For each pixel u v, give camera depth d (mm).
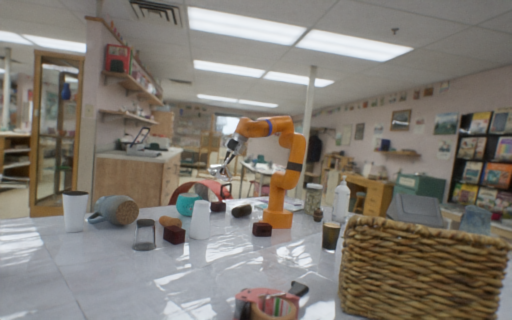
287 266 980
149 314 641
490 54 2919
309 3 2287
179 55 4193
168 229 1083
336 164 6445
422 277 665
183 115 10159
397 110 4958
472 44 2724
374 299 699
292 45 3281
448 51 2959
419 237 666
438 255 650
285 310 651
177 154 4299
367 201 4631
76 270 799
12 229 1041
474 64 3258
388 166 5065
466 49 2858
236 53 3816
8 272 750
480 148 3361
